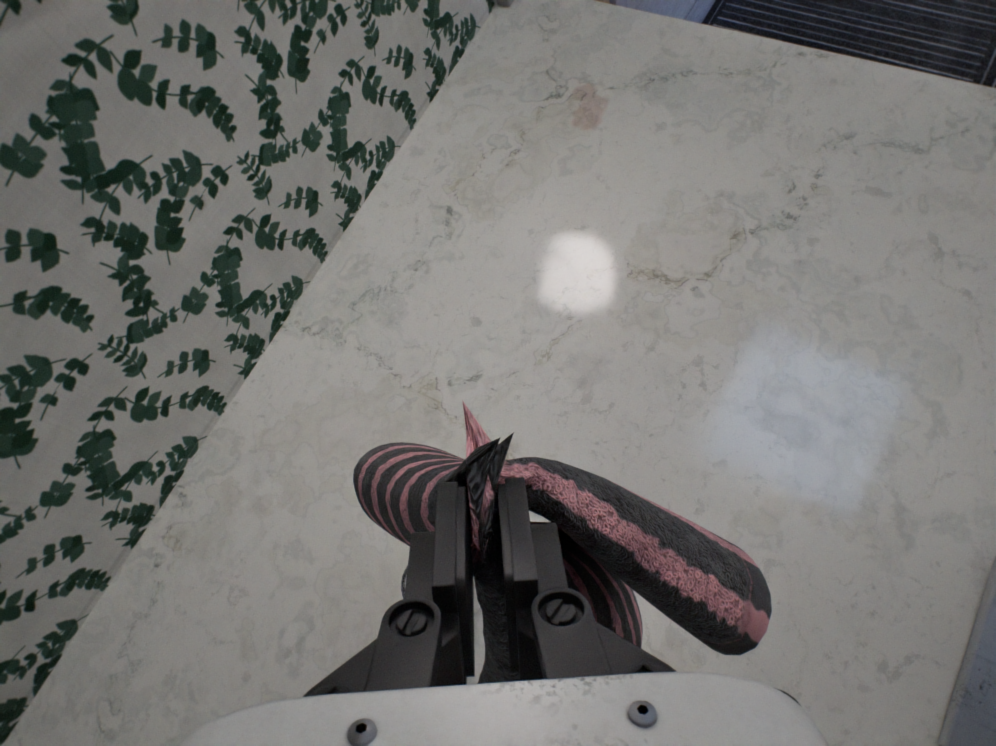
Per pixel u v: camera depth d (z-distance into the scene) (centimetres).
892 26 167.0
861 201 66.4
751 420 60.3
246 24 54.8
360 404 67.9
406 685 12.6
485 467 17.9
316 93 64.6
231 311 65.8
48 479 55.0
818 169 68.6
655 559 20.3
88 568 62.4
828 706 51.1
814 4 174.0
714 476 59.0
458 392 66.5
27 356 49.4
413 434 65.7
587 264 69.3
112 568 65.0
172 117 52.2
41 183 45.6
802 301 63.6
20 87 42.2
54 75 43.7
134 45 47.5
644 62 77.9
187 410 65.7
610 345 65.4
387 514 30.6
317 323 72.5
